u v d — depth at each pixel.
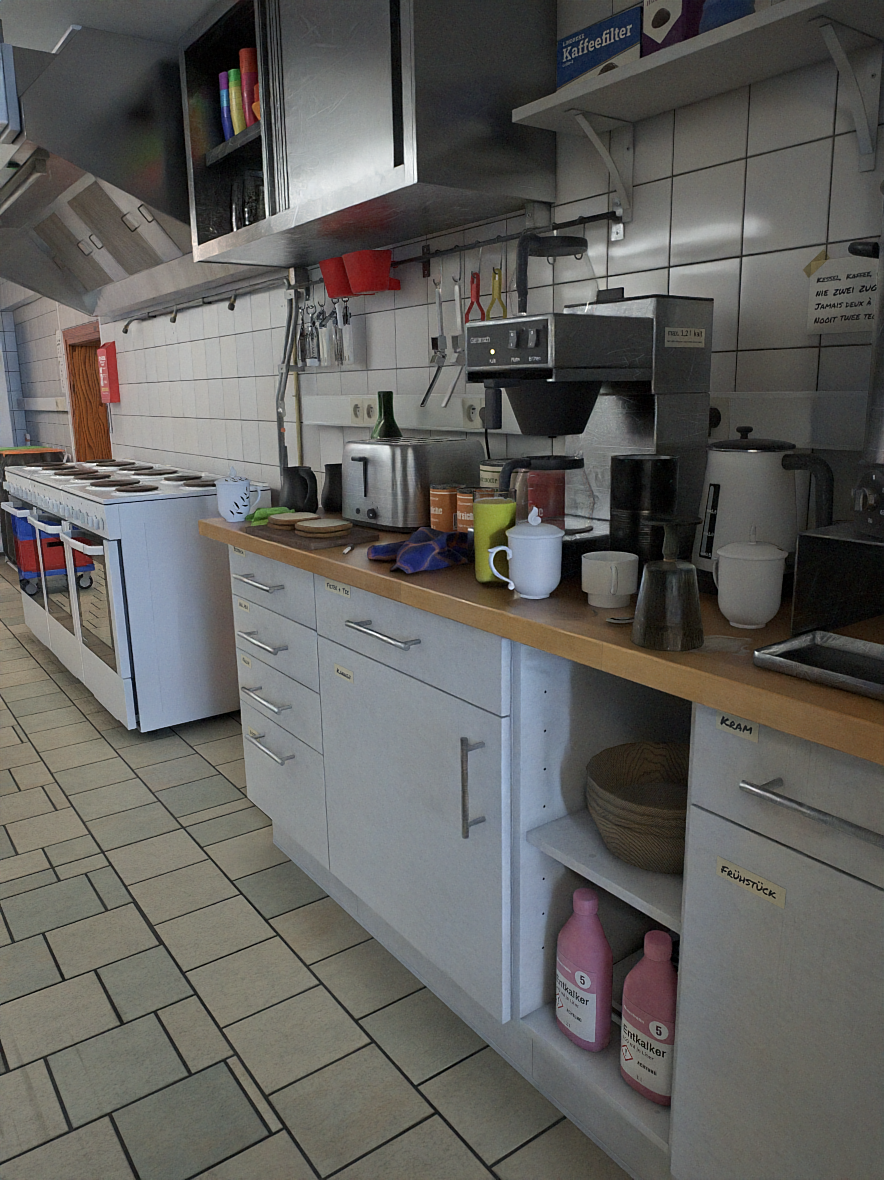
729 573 1.085
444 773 1.467
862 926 0.870
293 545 1.748
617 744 1.453
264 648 1.910
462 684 1.385
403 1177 1.326
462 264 2.137
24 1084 1.516
